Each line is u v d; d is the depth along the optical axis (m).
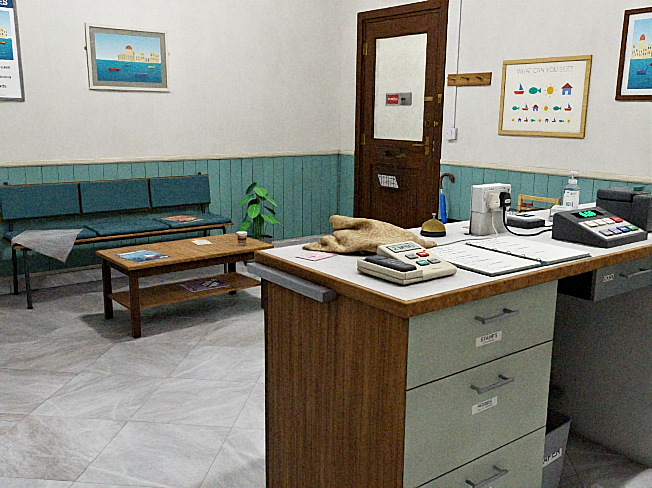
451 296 1.459
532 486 1.851
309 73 5.860
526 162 4.546
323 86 5.979
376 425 1.519
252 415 2.812
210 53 5.240
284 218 5.950
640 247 1.971
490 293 1.546
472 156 4.925
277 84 5.673
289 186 5.924
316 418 1.722
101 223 4.780
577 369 2.647
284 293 1.780
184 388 3.076
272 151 5.757
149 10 4.884
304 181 6.019
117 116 4.868
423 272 1.537
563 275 1.728
